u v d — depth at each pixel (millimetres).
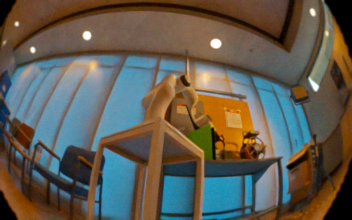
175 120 1530
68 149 1192
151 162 454
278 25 2026
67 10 2009
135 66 2303
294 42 1751
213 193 1289
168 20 2047
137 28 2179
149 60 2433
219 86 2230
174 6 2131
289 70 2349
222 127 1674
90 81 2032
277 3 1557
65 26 1927
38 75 2054
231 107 1874
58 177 636
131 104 1855
